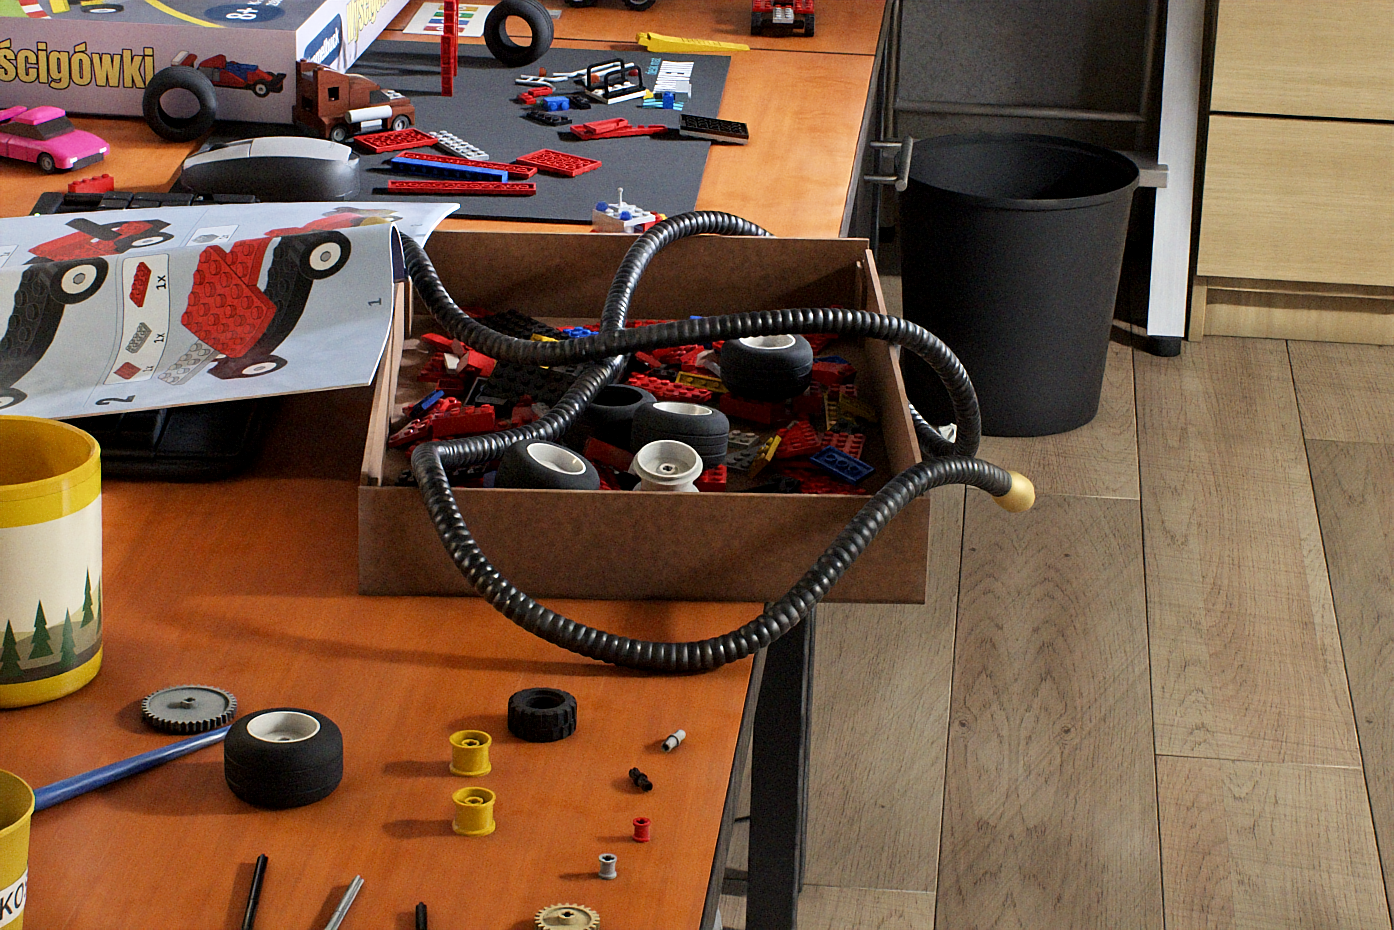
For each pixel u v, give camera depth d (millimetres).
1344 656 3543
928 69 4760
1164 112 4379
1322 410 4218
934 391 4115
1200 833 3169
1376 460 4065
